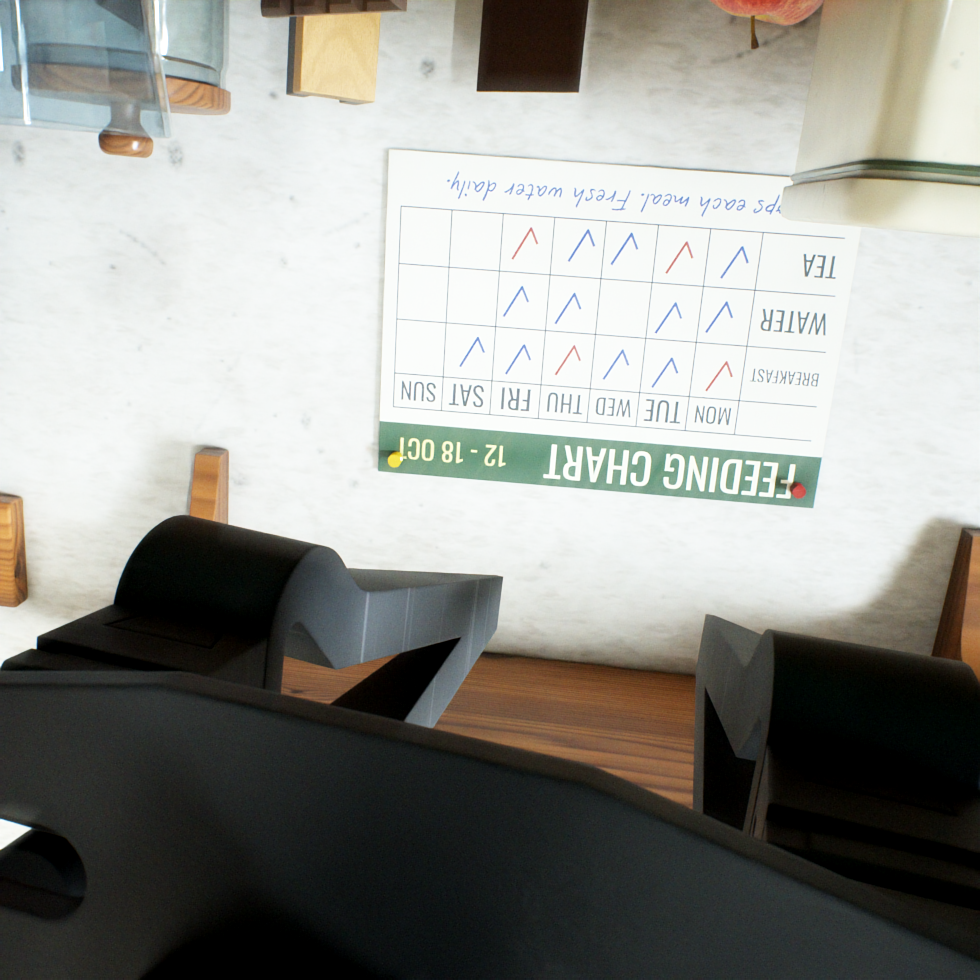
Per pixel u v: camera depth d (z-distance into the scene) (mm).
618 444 656
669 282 623
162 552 110
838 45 414
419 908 60
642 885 56
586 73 594
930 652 686
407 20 593
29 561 713
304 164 621
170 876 65
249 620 105
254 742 61
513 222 619
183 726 62
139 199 634
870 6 364
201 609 106
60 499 698
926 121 326
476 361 646
